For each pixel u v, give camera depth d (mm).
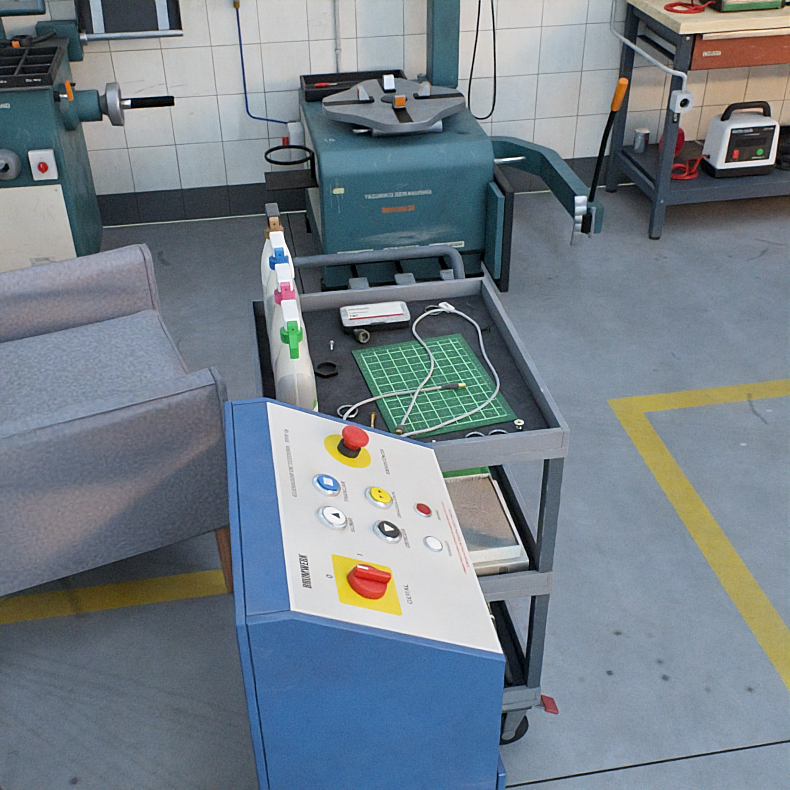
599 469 2889
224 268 3994
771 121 4056
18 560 2125
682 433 3031
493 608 2173
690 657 2307
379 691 1122
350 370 1810
